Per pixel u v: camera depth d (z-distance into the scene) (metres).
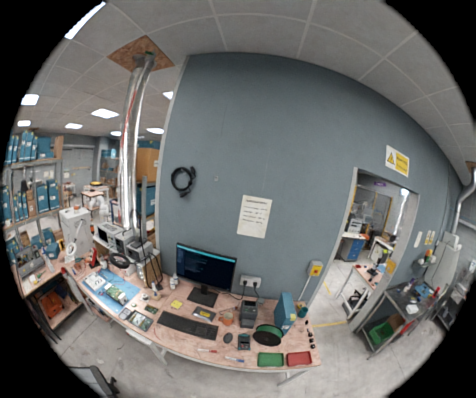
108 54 0.513
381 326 1.012
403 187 0.988
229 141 1.044
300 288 1.195
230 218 1.138
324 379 0.628
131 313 0.686
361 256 3.912
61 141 0.813
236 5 0.353
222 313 0.991
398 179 0.931
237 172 1.076
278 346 0.710
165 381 0.528
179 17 0.409
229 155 1.061
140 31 0.425
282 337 0.725
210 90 0.983
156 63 0.949
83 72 0.531
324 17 0.311
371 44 0.332
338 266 3.337
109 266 1.056
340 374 0.619
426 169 0.835
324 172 1.015
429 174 0.833
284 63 0.882
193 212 1.159
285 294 1.002
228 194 1.109
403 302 0.791
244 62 0.912
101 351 0.440
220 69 0.940
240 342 0.718
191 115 1.031
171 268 1.286
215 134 1.043
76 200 3.904
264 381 0.748
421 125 0.731
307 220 1.086
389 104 0.806
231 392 0.584
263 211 1.104
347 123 0.924
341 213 1.050
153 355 0.808
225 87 0.970
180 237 1.211
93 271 0.870
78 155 3.916
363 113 0.883
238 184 1.090
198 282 1.064
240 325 0.891
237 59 0.909
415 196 0.962
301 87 0.914
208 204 1.136
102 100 1.480
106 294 0.731
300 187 1.052
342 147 0.965
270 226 1.120
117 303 0.715
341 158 0.981
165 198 1.165
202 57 0.922
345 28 0.326
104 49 0.411
